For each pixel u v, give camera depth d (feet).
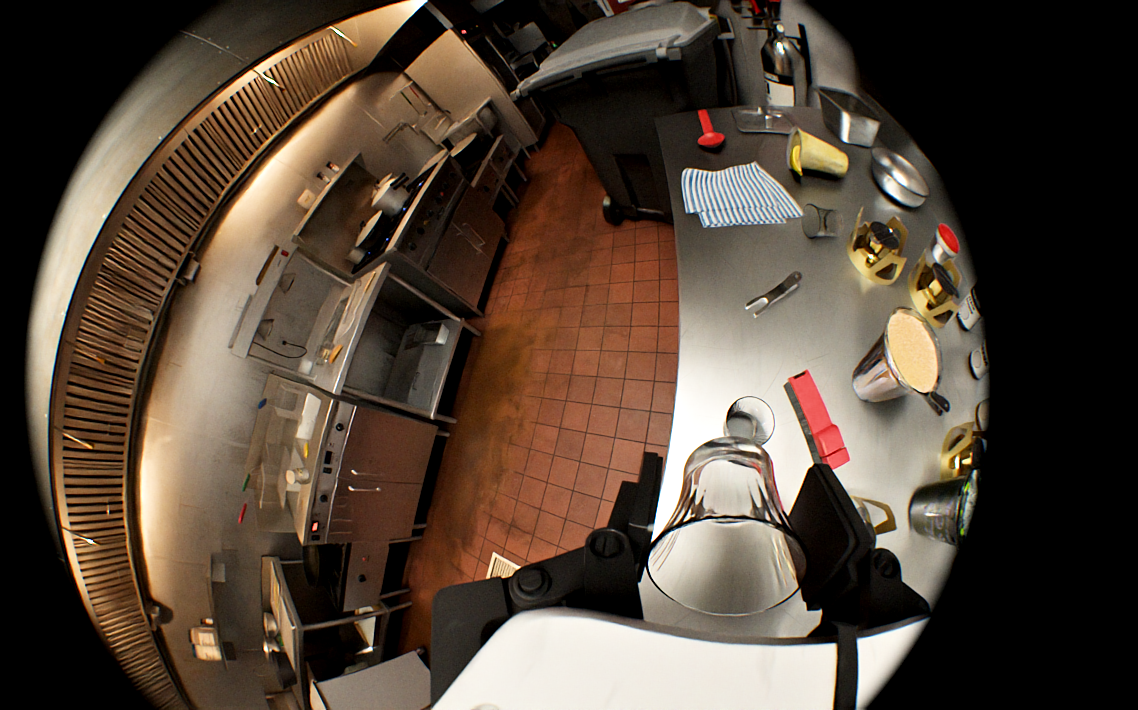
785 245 0.826
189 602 2.154
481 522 4.745
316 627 3.075
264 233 3.903
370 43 3.217
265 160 3.356
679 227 1.232
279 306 4.515
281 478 3.822
